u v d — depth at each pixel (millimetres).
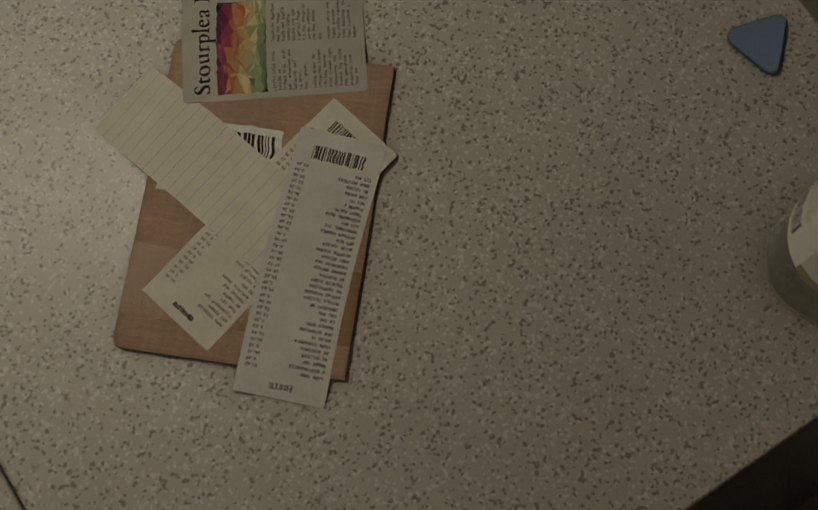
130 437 740
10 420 744
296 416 742
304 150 780
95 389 748
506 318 755
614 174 778
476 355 749
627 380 744
